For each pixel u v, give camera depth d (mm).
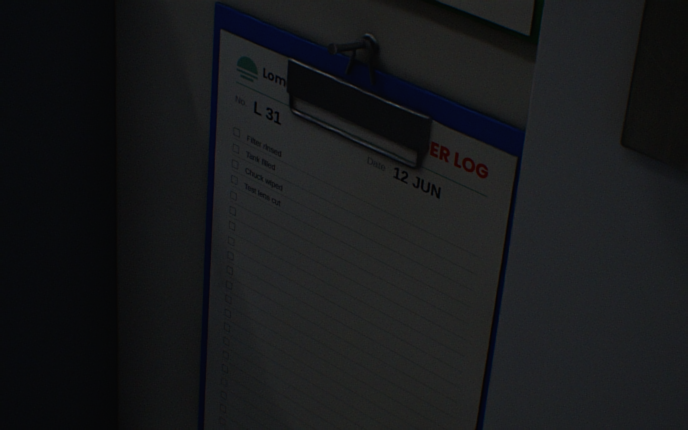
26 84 914
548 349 585
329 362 917
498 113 776
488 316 819
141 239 1015
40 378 1026
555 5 527
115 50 964
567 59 532
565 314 573
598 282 557
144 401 1080
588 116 534
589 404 580
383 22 806
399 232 842
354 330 892
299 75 848
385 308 869
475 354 834
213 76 902
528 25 730
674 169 518
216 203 937
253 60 872
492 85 772
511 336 595
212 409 1010
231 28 878
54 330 1019
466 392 849
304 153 870
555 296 573
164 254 1004
